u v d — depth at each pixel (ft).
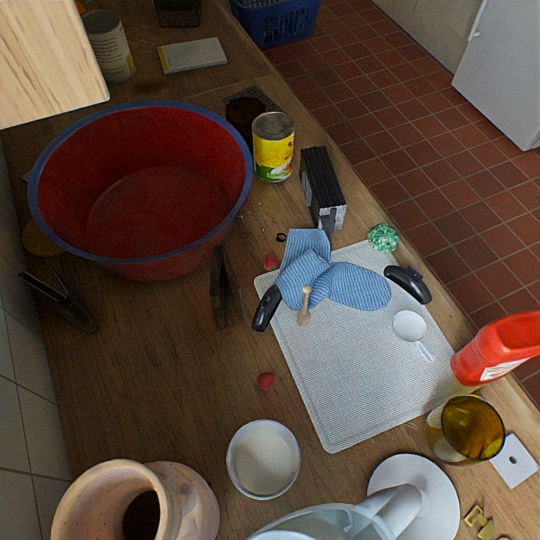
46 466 1.581
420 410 1.914
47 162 2.154
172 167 2.652
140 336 2.091
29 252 2.336
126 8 3.621
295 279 2.122
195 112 2.356
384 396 1.944
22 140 2.784
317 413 1.901
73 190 2.329
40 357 1.949
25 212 2.478
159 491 0.986
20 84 0.479
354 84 7.896
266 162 2.488
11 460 1.363
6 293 1.861
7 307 1.811
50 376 1.976
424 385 1.973
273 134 2.375
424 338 2.093
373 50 8.461
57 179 2.216
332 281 2.164
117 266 1.971
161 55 3.240
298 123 2.905
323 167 2.389
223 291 2.037
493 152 7.023
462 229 6.193
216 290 1.892
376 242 2.329
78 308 1.894
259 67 3.223
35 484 1.450
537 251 6.010
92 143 2.363
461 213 6.347
